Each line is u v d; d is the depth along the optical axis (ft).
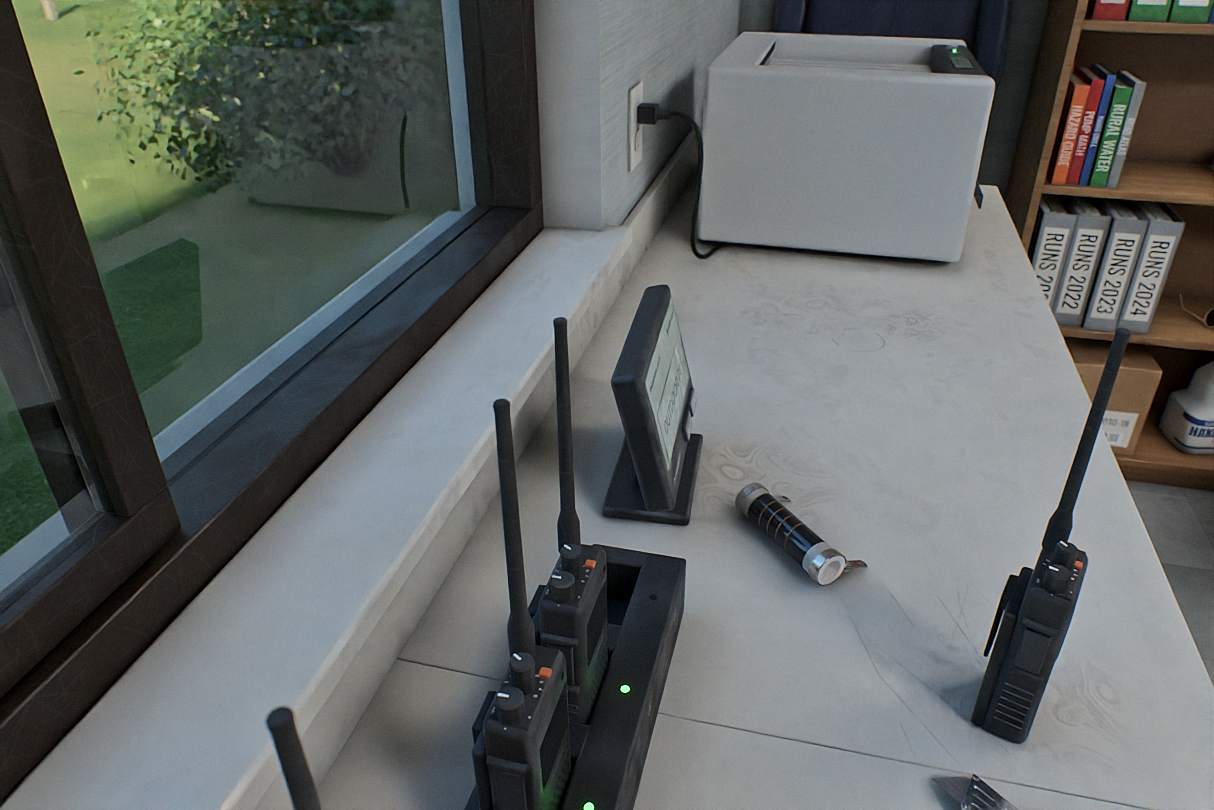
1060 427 2.987
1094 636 2.145
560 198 3.695
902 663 2.075
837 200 4.182
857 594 2.281
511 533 1.328
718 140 4.185
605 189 3.696
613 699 1.760
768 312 3.805
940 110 3.877
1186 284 7.557
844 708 1.960
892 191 4.098
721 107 4.107
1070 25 6.038
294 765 0.775
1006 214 4.957
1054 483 2.704
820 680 2.031
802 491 2.674
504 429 1.234
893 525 2.529
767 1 7.298
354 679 1.881
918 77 3.847
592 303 3.509
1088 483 2.703
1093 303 6.934
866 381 3.271
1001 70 6.781
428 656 2.096
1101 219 6.639
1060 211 6.798
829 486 2.696
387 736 1.894
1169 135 7.023
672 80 4.844
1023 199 6.871
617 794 1.573
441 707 1.963
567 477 1.607
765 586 2.309
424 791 1.777
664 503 2.389
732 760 1.843
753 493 2.509
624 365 2.275
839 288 4.033
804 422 3.020
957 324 3.698
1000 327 3.673
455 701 1.978
